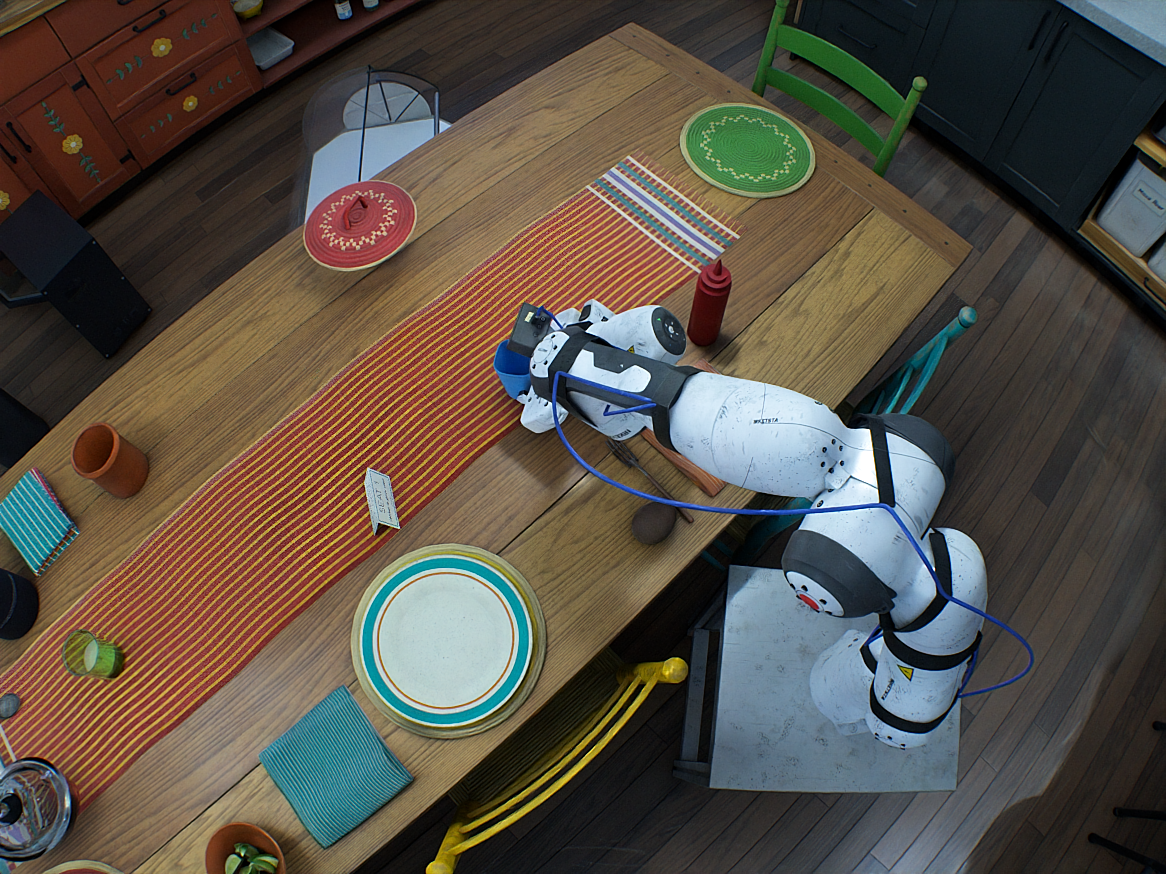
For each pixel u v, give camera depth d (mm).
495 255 1334
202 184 2460
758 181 1412
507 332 1262
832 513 641
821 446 643
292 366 1240
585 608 1059
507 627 1025
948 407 2031
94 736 950
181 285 2253
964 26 2014
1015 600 1772
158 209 2416
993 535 1857
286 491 1137
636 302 1286
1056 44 1785
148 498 1132
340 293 1306
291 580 1073
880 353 1243
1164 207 1902
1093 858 1446
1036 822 1500
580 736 1107
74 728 954
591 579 1078
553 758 1091
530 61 2704
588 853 1537
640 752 1643
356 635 1034
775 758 1105
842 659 1068
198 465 1159
